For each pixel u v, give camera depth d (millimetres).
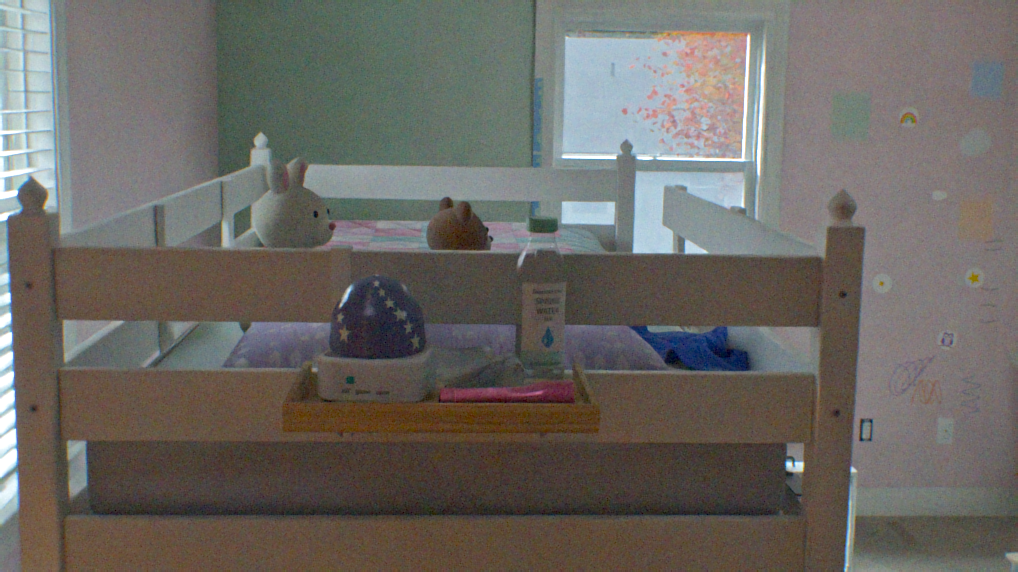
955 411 5552
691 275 1591
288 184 2120
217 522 1605
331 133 5223
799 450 5540
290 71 5176
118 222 1914
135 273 1552
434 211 5295
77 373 1567
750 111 5410
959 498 5599
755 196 5411
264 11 5135
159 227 2164
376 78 5199
